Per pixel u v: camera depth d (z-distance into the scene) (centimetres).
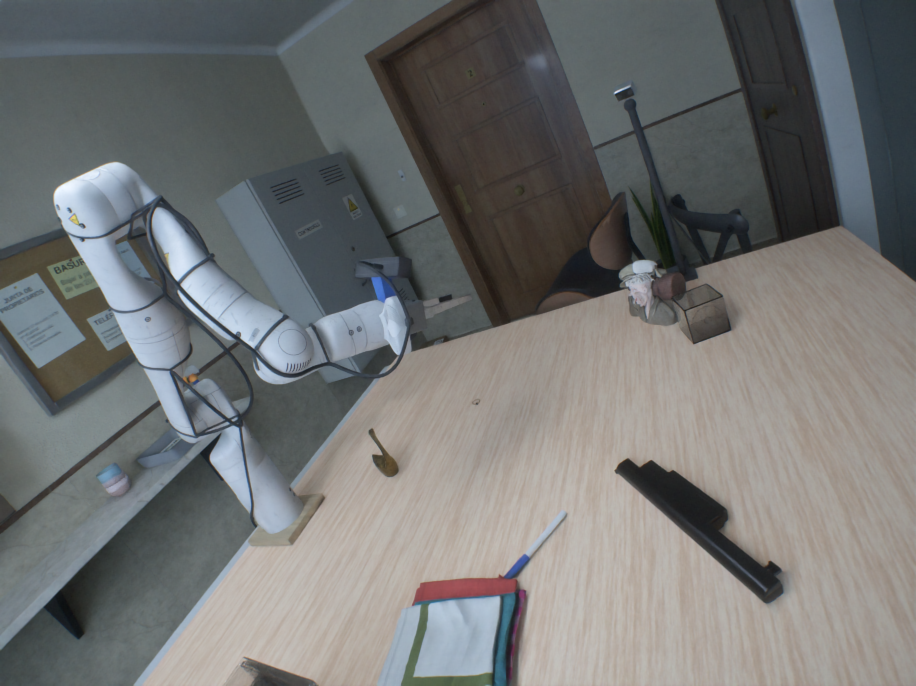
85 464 152.0
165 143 214.3
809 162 184.4
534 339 124.3
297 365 62.5
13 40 154.2
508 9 273.4
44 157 162.6
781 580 44.7
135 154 198.7
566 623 51.9
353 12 284.1
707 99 255.5
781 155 219.1
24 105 158.6
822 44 147.5
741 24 205.4
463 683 48.8
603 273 198.9
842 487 50.0
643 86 261.9
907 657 33.2
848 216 170.7
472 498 79.1
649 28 246.9
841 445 54.8
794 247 104.3
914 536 41.2
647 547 56.0
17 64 158.1
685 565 51.5
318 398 262.6
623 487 66.4
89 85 184.6
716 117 258.2
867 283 79.8
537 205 326.4
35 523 133.5
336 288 261.6
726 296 99.4
